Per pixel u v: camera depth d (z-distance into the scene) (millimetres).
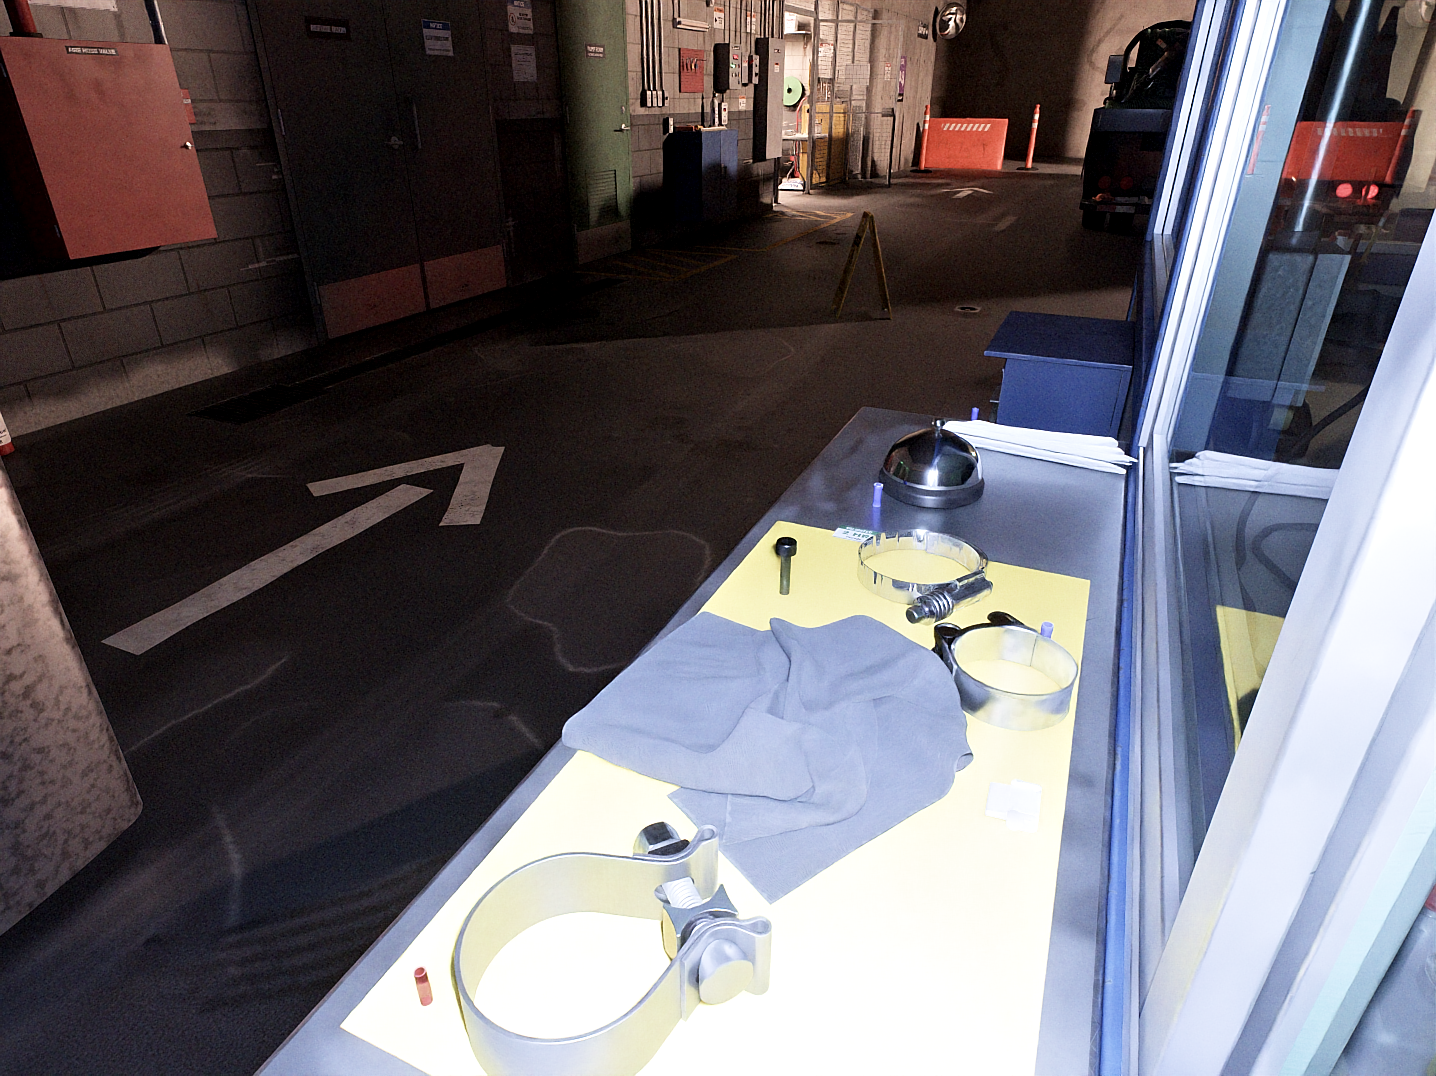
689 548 2639
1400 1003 329
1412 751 192
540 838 374
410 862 1558
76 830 1475
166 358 4006
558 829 379
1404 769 194
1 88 3102
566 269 6820
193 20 3828
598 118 6813
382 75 4816
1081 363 1137
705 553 2610
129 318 3819
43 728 1396
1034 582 571
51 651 1396
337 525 2779
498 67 5673
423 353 4639
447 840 1604
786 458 3293
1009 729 437
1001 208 10604
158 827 1633
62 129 3242
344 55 4566
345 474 3156
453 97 5342
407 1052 290
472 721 1909
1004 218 9739
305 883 1516
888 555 604
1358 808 211
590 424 3635
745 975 297
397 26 4847
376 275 5048
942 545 597
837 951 325
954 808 390
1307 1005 230
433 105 5205
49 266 3492
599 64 6687
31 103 3136
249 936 1421
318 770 1770
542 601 2362
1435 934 355
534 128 6129
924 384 4137
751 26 8939
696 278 6543
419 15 4976
